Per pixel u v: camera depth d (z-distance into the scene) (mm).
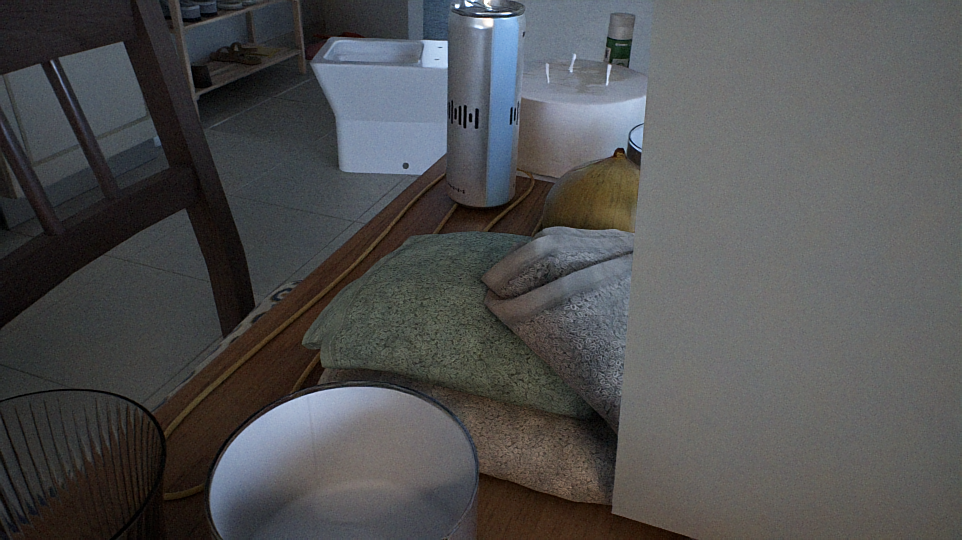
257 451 282
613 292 311
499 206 584
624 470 249
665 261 135
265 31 3616
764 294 133
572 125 613
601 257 339
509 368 325
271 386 392
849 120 94
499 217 570
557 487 317
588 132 616
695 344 157
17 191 1968
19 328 1660
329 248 2028
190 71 2735
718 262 129
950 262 110
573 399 317
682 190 116
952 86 85
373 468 318
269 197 2295
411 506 313
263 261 1955
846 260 117
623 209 438
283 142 2702
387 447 310
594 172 453
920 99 88
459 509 296
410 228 554
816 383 154
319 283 482
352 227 2141
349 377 365
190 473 337
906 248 110
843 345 139
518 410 337
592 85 655
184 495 324
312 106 3065
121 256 1952
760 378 161
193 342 1638
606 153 630
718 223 120
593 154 628
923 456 166
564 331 297
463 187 569
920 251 110
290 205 2251
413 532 302
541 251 318
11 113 1904
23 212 2081
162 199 783
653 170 114
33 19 641
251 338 428
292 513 308
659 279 140
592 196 443
